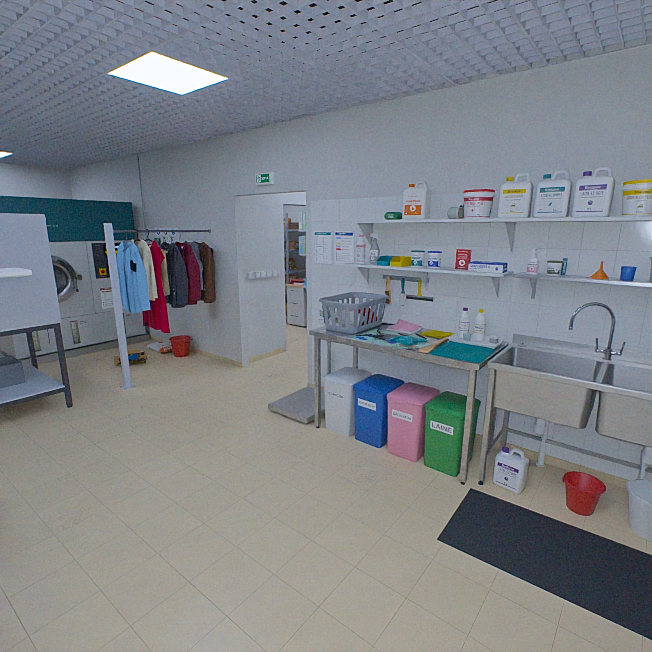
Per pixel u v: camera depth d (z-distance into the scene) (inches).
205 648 68.07
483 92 113.87
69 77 113.08
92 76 112.97
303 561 85.91
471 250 121.05
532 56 98.40
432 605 75.93
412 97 126.49
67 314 217.40
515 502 104.58
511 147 112.10
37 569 83.76
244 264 200.17
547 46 95.96
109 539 91.87
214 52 98.49
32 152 227.16
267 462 122.23
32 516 99.14
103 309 231.49
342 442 133.76
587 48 94.53
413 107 126.88
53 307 149.13
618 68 95.23
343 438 136.31
